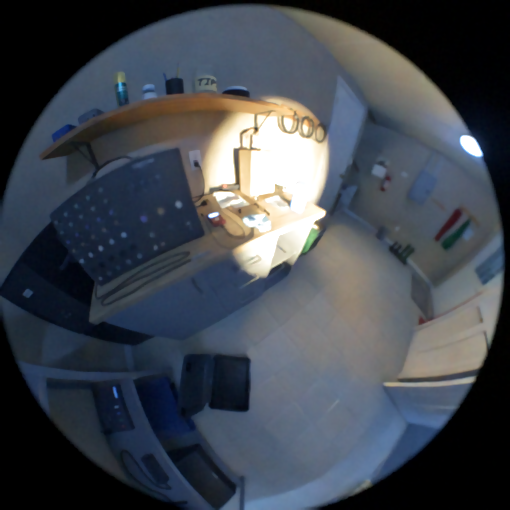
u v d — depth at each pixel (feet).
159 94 0.645
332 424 1.293
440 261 2.733
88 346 1.119
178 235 1.177
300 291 4.035
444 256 2.417
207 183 2.273
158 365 2.332
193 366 2.052
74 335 0.893
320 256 5.115
